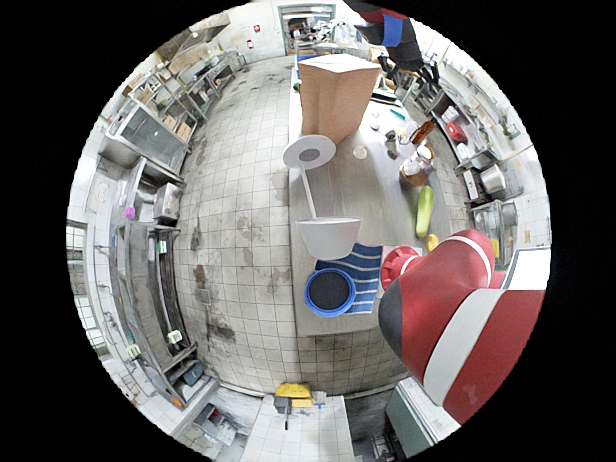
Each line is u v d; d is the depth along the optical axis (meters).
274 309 1.275
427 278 0.123
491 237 0.980
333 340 1.221
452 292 0.075
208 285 1.321
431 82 0.090
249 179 1.407
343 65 0.183
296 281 0.489
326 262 0.490
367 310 0.466
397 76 0.141
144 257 0.788
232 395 1.139
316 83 0.258
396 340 0.103
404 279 0.156
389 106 0.556
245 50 1.300
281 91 1.567
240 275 1.318
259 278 1.308
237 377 1.189
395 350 0.102
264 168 1.411
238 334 1.258
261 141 1.453
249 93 1.611
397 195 0.503
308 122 0.448
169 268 1.188
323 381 1.160
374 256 0.484
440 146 1.374
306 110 0.388
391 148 0.524
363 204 0.504
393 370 1.122
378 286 0.467
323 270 0.469
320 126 0.437
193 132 1.582
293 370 1.194
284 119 1.478
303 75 0.237
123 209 0.586
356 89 0.262
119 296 0.492
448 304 0.067
